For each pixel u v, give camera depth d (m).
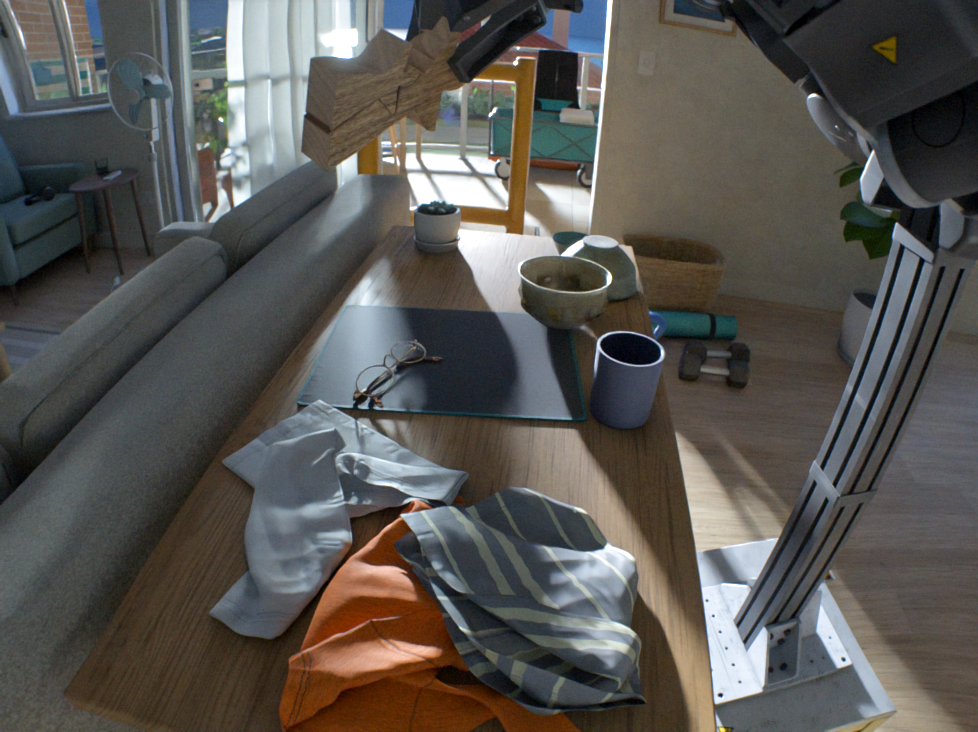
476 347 0.847
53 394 0.593
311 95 0.360
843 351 2.407
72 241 2.867
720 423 1.988
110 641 0.403
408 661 0.405
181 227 1.740
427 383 0.765
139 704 0.360
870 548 1.460
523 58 2.208
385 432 0.680
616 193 2.756
